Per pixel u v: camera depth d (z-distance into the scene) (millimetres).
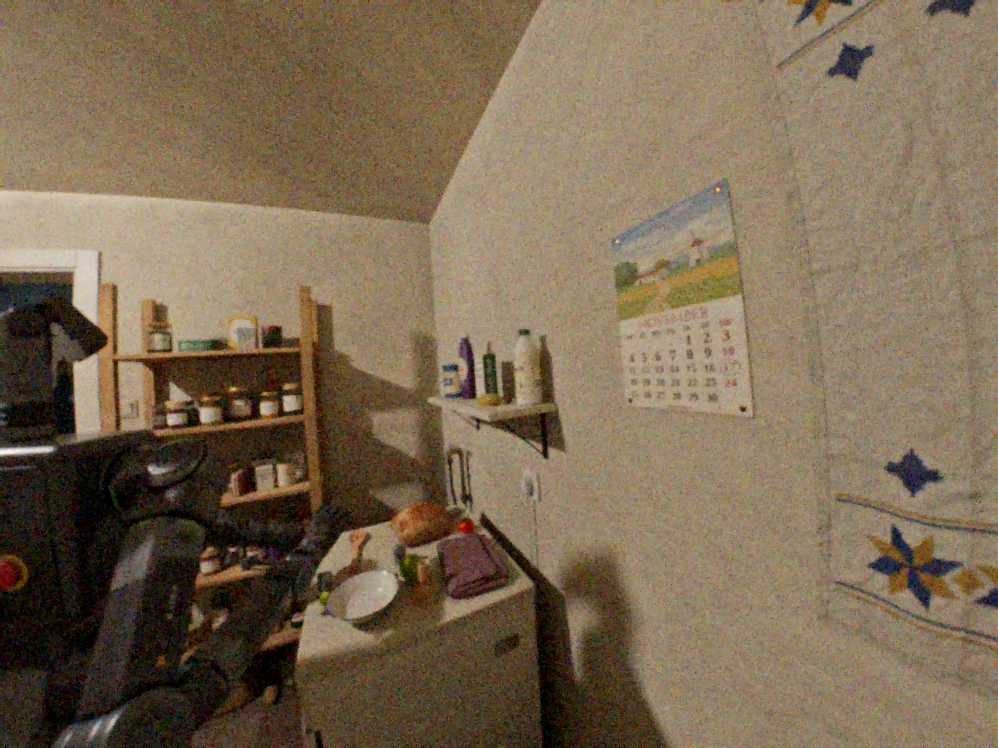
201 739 1027
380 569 875
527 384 784
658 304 507
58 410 3265
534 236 848
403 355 1828
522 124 866
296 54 814
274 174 1323
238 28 719
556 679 848
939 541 223
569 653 785
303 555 600
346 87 943
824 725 296
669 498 507
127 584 325
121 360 1108
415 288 1882
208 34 718
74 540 345
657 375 517
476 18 768
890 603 253
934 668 215
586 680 720
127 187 1255
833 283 298
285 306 1583
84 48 678
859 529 281
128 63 745
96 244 1258
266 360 1533
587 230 656
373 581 782
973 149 194
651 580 543
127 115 907
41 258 1159
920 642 227
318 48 806
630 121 531
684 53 426
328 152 1229
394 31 785
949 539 218
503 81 951
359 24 756
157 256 1359
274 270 1570
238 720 1115
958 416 217
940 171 216
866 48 245
